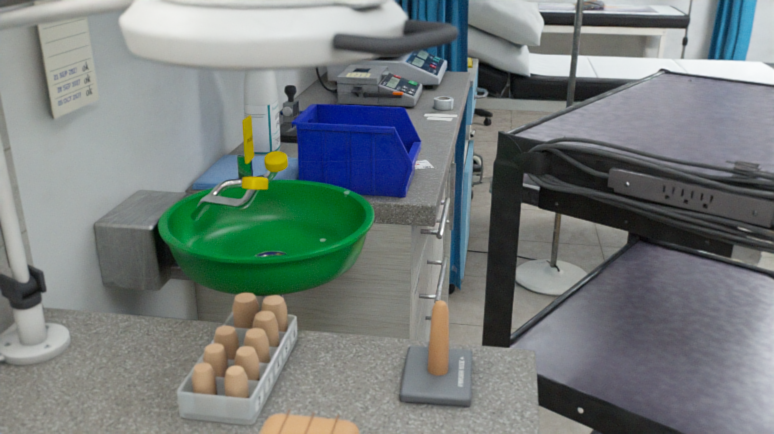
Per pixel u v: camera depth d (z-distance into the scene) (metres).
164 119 1.223
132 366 0.784
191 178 1.348
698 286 1.487
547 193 1.121
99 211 1.040
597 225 3.515
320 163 1.288
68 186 0.960
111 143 1.060
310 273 0.952
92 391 0.743
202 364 0.702
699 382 1.178
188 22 0.406
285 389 0.748
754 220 0.876
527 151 1.067
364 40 0.398
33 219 0.891
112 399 0.731
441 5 2.291
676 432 1.051
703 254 1.613
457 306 2.777
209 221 1.135
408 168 1.265
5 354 0.786
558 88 2.936
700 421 1.087
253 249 1.107
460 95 2.023
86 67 0.951
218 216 1.147
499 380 0.765
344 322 1.368
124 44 1.078
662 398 1.138
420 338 1.594
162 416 0.707
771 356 1.250
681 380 1.183
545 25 5.046
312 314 1.372
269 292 0.952
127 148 1.107
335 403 0.727
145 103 1.154
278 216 1.184
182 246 0.943
